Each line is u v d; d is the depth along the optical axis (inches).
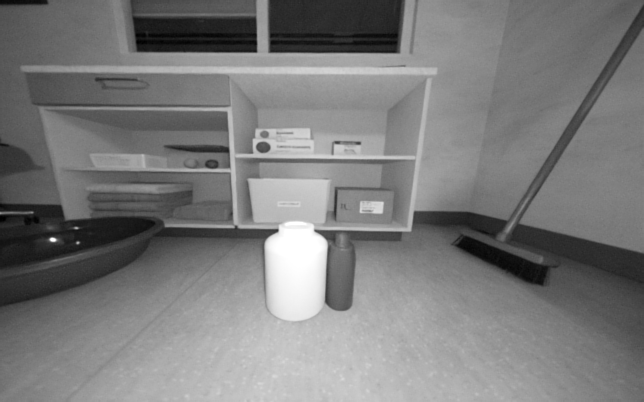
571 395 9.91
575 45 26.75
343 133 40.85
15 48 39.26
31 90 26.95
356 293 18.18
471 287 19.43
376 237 32.58
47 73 26.64
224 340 12.87
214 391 9.86
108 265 19.04
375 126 40.45
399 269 22.95
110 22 38.36
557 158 21.57
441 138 41.11
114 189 31.70
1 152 43.52
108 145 37.09
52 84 26.74
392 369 11.11
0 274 13.17
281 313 14.29
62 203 30.81
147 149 42.30
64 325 13.93
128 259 21.09
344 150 31.89
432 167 42.35
